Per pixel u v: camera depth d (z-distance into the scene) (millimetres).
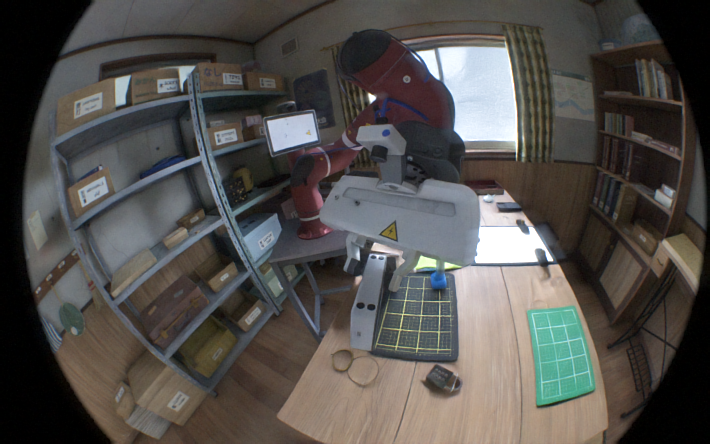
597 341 395
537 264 478
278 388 758
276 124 675
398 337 409
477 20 717
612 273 528
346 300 555
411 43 1044
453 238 167
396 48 191
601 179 718
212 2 484
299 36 1174
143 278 458
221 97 932
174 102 617
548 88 748
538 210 1166
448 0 733
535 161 1014
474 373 273
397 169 196
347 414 245
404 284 573
